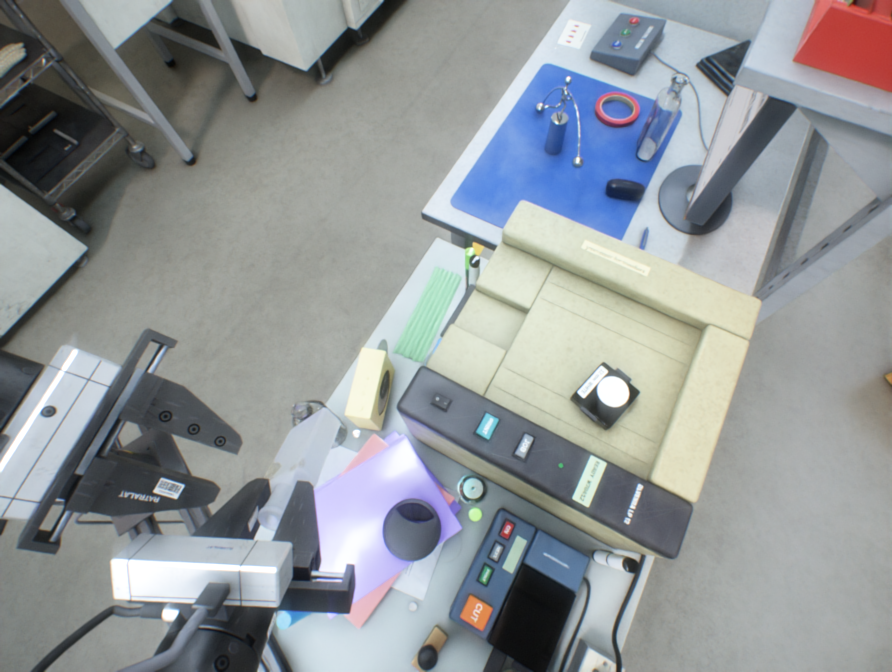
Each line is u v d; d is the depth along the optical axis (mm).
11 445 225
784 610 1448
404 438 746
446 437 559
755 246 919
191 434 327
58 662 1417
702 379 576
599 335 635
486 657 660
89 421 250
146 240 2022
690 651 1410
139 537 258
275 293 1910
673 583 1482
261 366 1788
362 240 2004
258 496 359
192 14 2251
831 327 1817
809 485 1591
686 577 1488
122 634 1446
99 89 2391
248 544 259
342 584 298
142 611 281
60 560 1530
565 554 664
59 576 1512
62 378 238
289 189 2118
